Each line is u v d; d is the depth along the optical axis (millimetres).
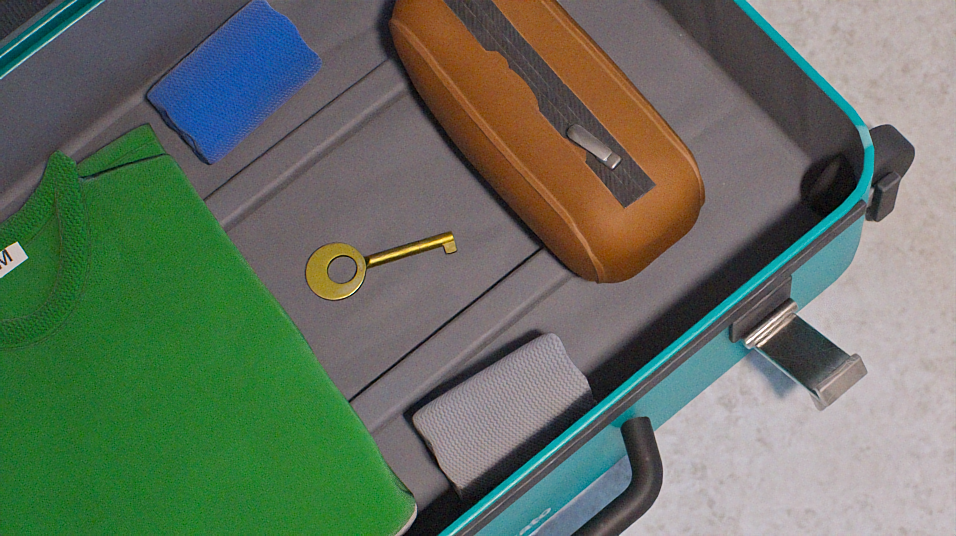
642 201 906
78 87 978
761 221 998
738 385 988
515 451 913
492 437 905
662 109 1020
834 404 985
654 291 985
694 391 960
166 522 899
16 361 928
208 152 974
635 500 890
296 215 1000
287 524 895
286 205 1002
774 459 975
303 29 1038
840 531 963
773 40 925
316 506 895
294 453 905
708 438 978
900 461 975
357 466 899
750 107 1019
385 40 1035
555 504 937
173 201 952
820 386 871
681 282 987
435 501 948
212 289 936
